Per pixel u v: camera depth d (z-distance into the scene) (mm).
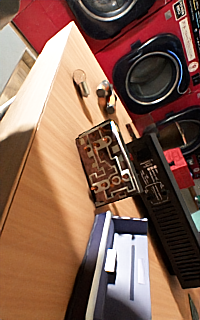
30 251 119
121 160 206
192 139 2687
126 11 1489
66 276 137
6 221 112
